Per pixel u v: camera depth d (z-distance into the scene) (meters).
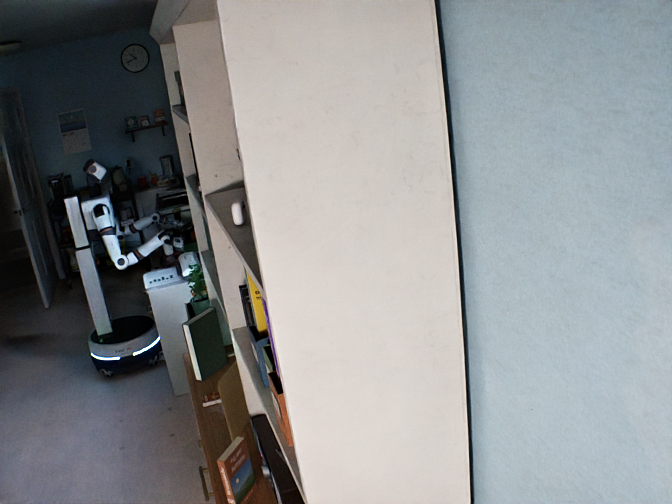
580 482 0.727
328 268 0.831
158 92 6.228
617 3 0.501
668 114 0.480
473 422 1.010
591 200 0.607
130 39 5.987
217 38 1.451
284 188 0.782
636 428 0.604
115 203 6.389
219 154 1.531
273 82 0.741
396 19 0.768
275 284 0.813
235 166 1.552
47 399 3.884
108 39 5.915
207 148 1.517
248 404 1.744
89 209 3.796
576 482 0.736
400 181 0.831
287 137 0.765
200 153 1.515
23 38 4.572
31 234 5.485
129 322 4.314
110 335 4.113
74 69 5.885
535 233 0.721
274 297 0.817
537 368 0.779
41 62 5.756
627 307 0.586
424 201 0.851
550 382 0.755
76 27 4.681
